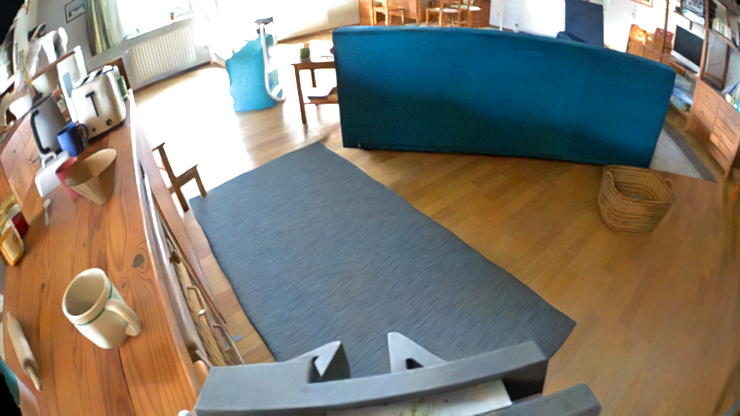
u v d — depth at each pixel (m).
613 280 1.395
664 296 1.275
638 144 1.773
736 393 0.691
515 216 1.778
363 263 1.571
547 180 2.019
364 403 0.070
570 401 0.056
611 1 3.824
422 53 1.676
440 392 0.070
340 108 1.943
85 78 0.877
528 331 1.246
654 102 1.577
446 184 2.016
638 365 1.047
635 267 1.437
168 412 0.288
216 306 1.288
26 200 0.634
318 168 2.189
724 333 1.008
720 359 0.912
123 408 0.279
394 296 1.424
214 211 1.897
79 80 0.887
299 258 1.606
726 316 1.076
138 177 0.668
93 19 2.953
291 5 4.923
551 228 1.693
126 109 1.048
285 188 2.040
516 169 2.117
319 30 5.610
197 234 1.762
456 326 1.296
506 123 1.858
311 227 1.769
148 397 0.297
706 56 2.123
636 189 1.739
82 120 0.803
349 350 1.237
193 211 1.900
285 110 2.967
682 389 0.894
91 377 0.301
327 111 2.886
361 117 1.960
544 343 1.192
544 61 1.592
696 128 2.444
